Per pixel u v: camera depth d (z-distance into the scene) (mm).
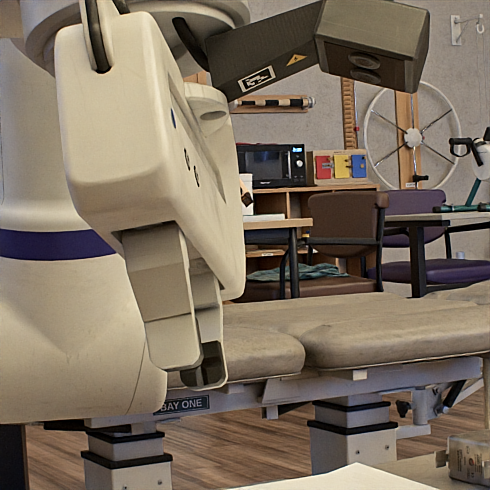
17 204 1183
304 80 8727
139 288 467
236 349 2180
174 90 483
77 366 1202
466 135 9341
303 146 8243
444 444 4168
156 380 1223
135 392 1227
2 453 2870
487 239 9432
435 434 4354
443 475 868
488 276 6441
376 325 2333
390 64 512
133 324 1209
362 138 8938
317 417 2707
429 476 868
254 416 4936
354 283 5629
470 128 9358
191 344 468
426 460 930
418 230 6082
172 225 468
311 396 2433
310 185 8385
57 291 1182
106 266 1193
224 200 594
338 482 855
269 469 3929
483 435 845
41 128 1160
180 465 4057
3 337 1188
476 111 9382
